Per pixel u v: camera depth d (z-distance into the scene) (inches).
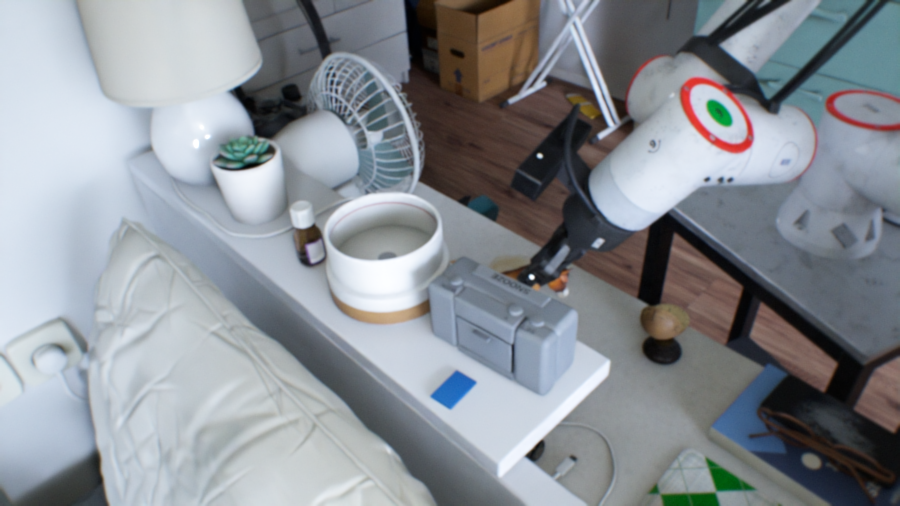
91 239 36.10
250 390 20.21
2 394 35.47
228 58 27.90
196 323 22.58
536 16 121.51
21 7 29.23
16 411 37.21
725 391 32.72
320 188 31.32
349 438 18.75
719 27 26.63
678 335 33.01
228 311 23.20
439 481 23.70
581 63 122.24
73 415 39.93
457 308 21.47
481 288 21.55
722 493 28.39
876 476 26.39
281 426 19.07
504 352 21.05
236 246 28.21
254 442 19.00
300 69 110.15
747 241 41.13
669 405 32.26
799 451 28.94
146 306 23.93
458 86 122.41
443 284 21.77
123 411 23.77
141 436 22.82
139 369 23.38
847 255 39.17
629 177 24.27
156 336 23.09
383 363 22.74
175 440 21.53
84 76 32.32
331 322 24.40
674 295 79.98
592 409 32.33
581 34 107.72
